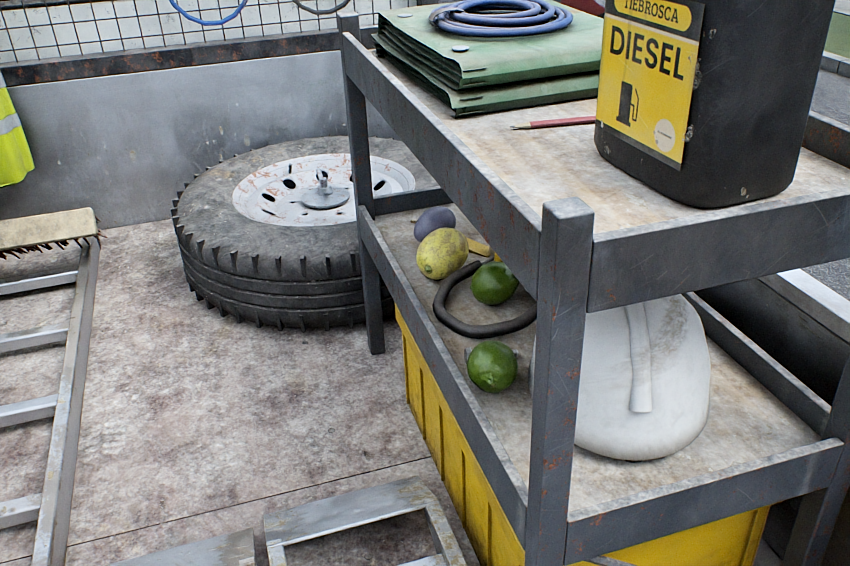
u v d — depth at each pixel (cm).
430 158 81.6
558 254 54.3
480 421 82.7
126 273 183.2
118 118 192.3
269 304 152.7
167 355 152.9
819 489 80.7
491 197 65.2
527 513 71.9
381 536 111.2
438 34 100.6
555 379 60.4
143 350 154.8
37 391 144.3
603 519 71.6
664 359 77.2
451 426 103.9
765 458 76.2
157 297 172.9
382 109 99.7
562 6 113.0
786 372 88.0
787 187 69.7
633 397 76.6
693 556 92.3
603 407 78.3
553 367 59.6
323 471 123.1
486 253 122.5
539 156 78.6
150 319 164.9
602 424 79.1
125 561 107.0
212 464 125.5
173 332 160.1
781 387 88.3
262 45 194.1
